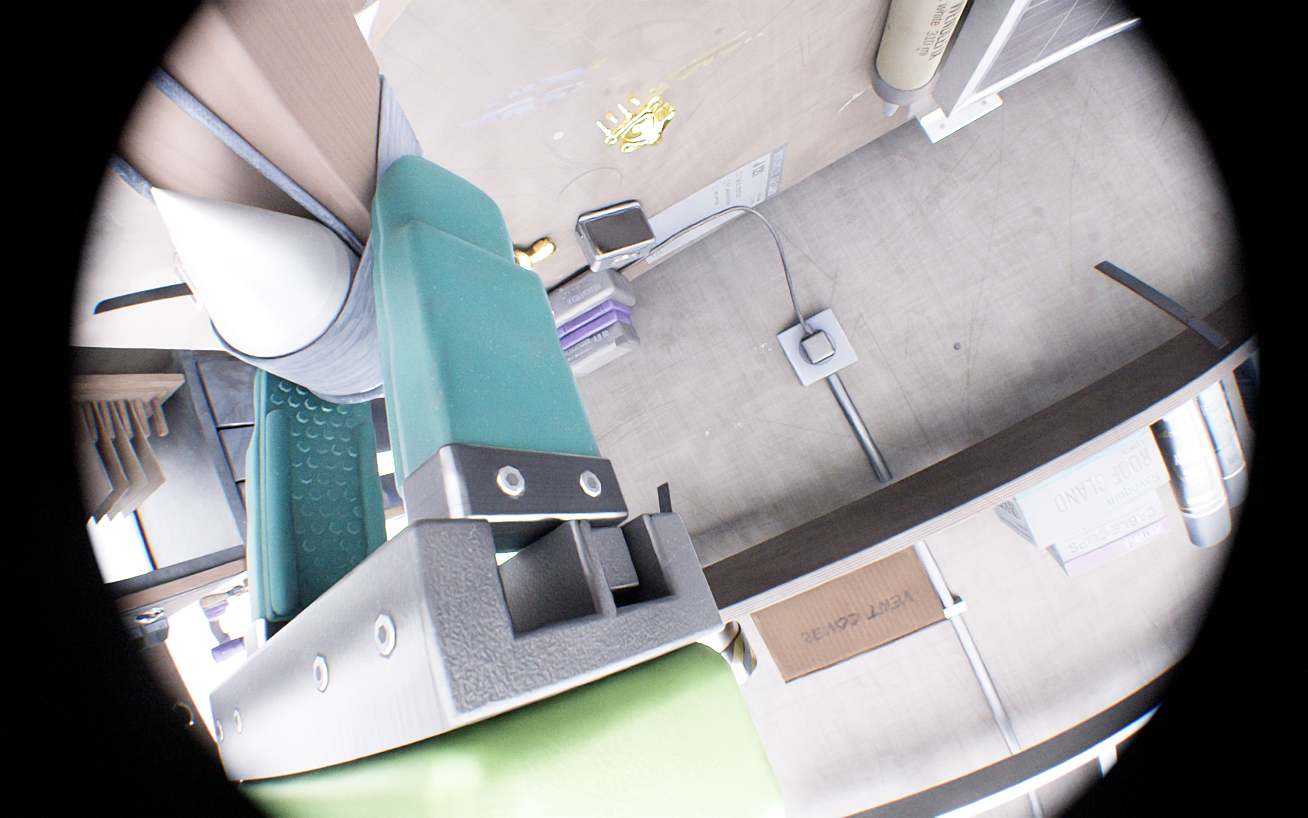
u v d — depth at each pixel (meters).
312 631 0.058
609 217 0.509
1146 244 0.645
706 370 0.797
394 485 2.627
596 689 0.056
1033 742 0.682
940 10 0.332
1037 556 0.686
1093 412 0.553
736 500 0.788
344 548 0.112
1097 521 0.529
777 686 0.776
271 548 0.099
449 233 0.096
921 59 0.396
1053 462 0.500
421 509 0.063
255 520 0.105
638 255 0.533
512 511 0.064
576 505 0.073
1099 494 0.514
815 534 0.674
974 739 0.704
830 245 0.752
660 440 0.816
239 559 1.443
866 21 0.404
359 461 0.127
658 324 0.815
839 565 0.553
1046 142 0.676
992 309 0.700
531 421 0.078
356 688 0.050
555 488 0.072
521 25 0.261
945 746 0.714
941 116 0.619
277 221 0.084
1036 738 0.681
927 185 0.718
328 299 0.093
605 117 0.372
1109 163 0.655
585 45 0.298
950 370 0.715
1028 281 0.687
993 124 0.694
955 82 0.485
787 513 0.771
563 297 0.638
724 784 0.058
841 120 0.582
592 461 0.082
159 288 0.262
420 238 0.083
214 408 1.610
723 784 0.058
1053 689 0.677
